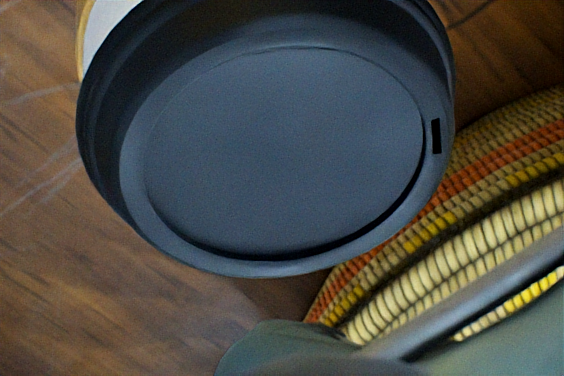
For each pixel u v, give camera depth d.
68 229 0.404
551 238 0.081
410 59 0.247
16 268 0.409
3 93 0.370
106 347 0.436
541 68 0.399
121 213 0.262
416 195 0.266
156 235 0.264
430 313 0.077
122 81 0.247
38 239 0.404
